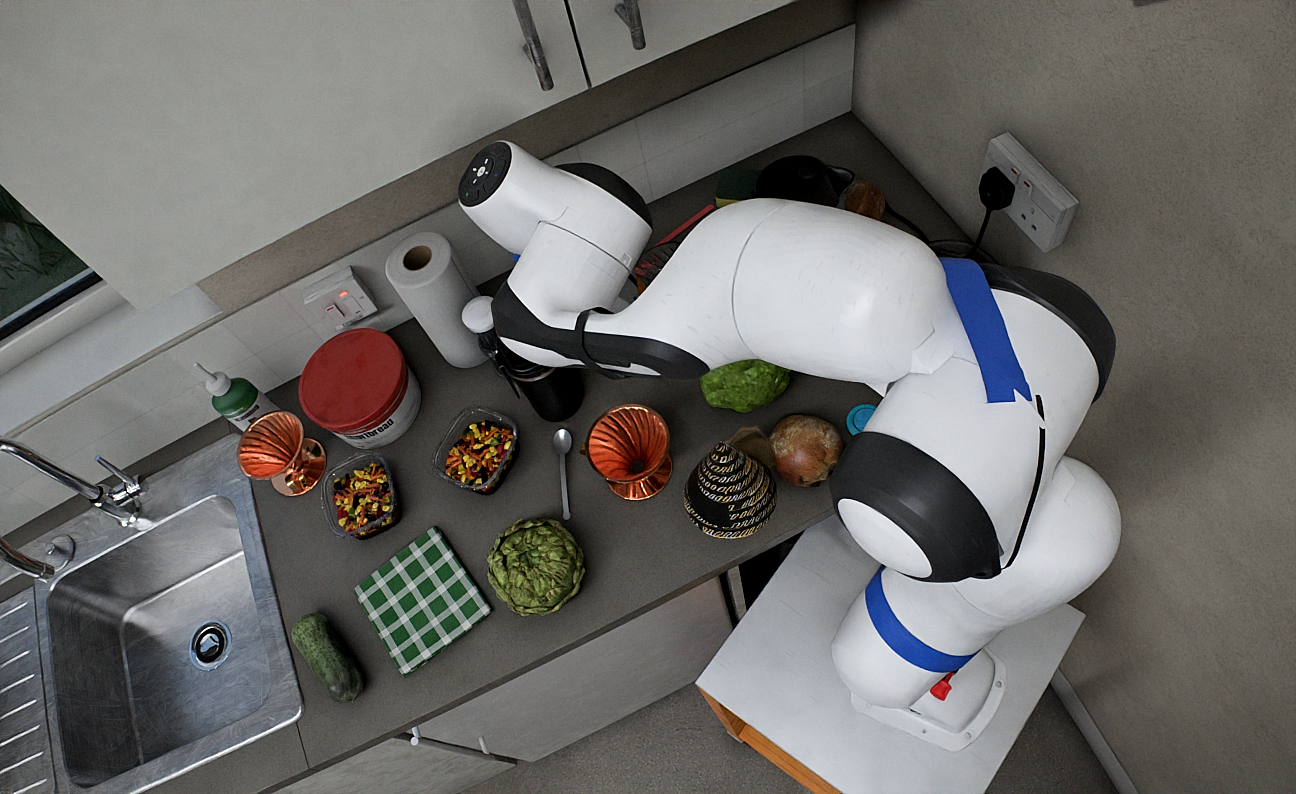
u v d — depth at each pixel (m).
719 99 1.260
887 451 0.441
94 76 0.548
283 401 1.316
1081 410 0.459
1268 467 0.826
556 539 1.029
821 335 0.463
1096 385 0.471
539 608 1.015
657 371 0.594
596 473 1.160
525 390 1.119
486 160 0.717
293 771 1.024
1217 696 1.097
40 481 1.237
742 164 1.390
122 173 0.622
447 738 1.310
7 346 1.159
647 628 1.281
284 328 1.238
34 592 1.223
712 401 1.128
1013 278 0.472
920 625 0.654
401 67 0.669
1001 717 0.986
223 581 1.367
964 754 0.973
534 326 0.680
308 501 1.217
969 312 0.457
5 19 0.481
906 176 1.321
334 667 1.035
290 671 1.088
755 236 0.500
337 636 1.086
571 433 1.197
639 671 1.498
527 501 1.157
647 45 0.763
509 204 0.707
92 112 0.569
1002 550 0.456
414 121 0.718
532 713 1.411
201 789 1.028
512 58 0.711
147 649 1.328
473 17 0.661
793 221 0.490
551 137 1.185
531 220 0.729
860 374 0.468
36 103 0.539
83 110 0.564
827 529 1.145
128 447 1.278
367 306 1.240
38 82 0.528
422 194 1.163
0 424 1.141
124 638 1.345
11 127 0.542
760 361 1.065
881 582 0.701
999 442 0.430
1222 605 1.008
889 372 0.464
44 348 1.198
